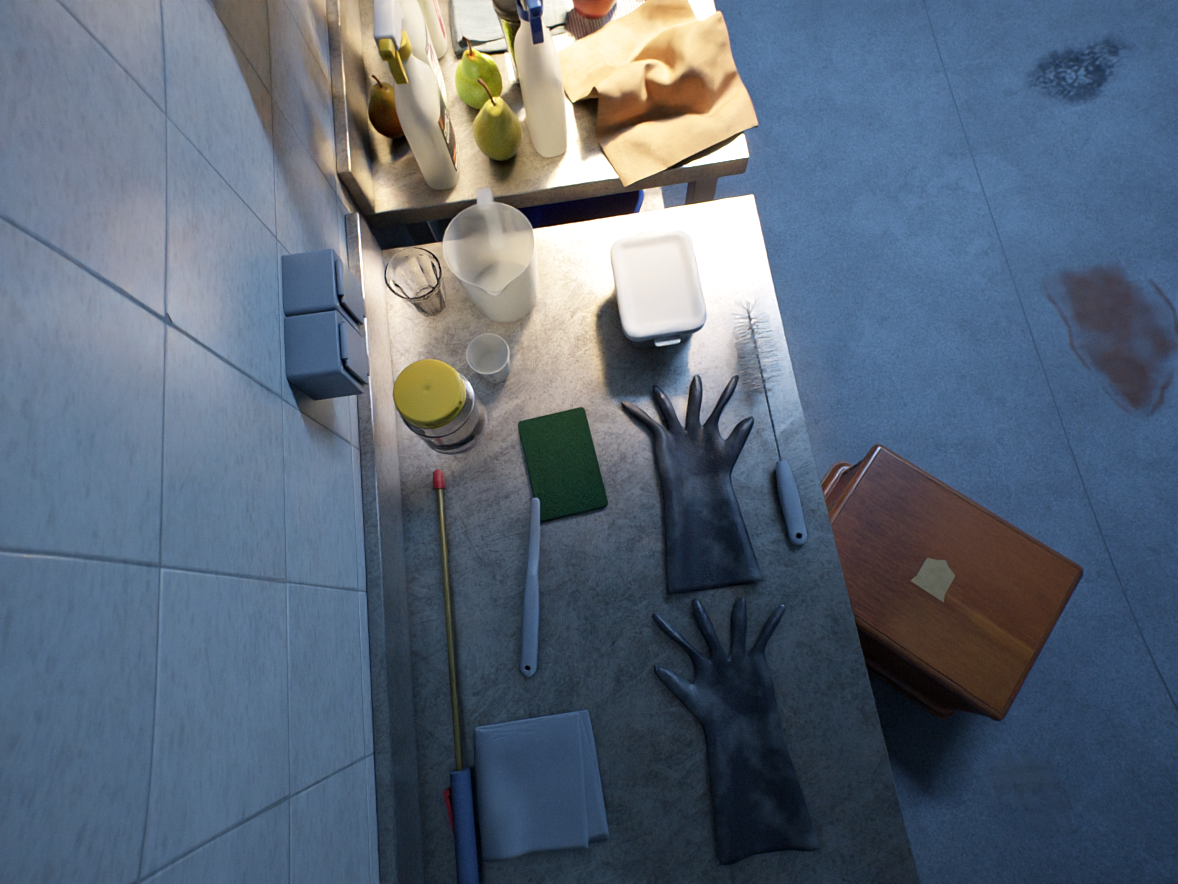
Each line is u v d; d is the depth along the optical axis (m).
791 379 0.992
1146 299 1.932
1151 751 1.645
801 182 2.075
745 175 2.090
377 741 0.793
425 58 0.993
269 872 0.549
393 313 1.045
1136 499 1.792
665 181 1.094
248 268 0.661
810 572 0.920
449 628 0.905
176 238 0.547
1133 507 1.787
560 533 0.947
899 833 0.836
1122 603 1.728
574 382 1.005
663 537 0.940
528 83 0.943
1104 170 2.041
